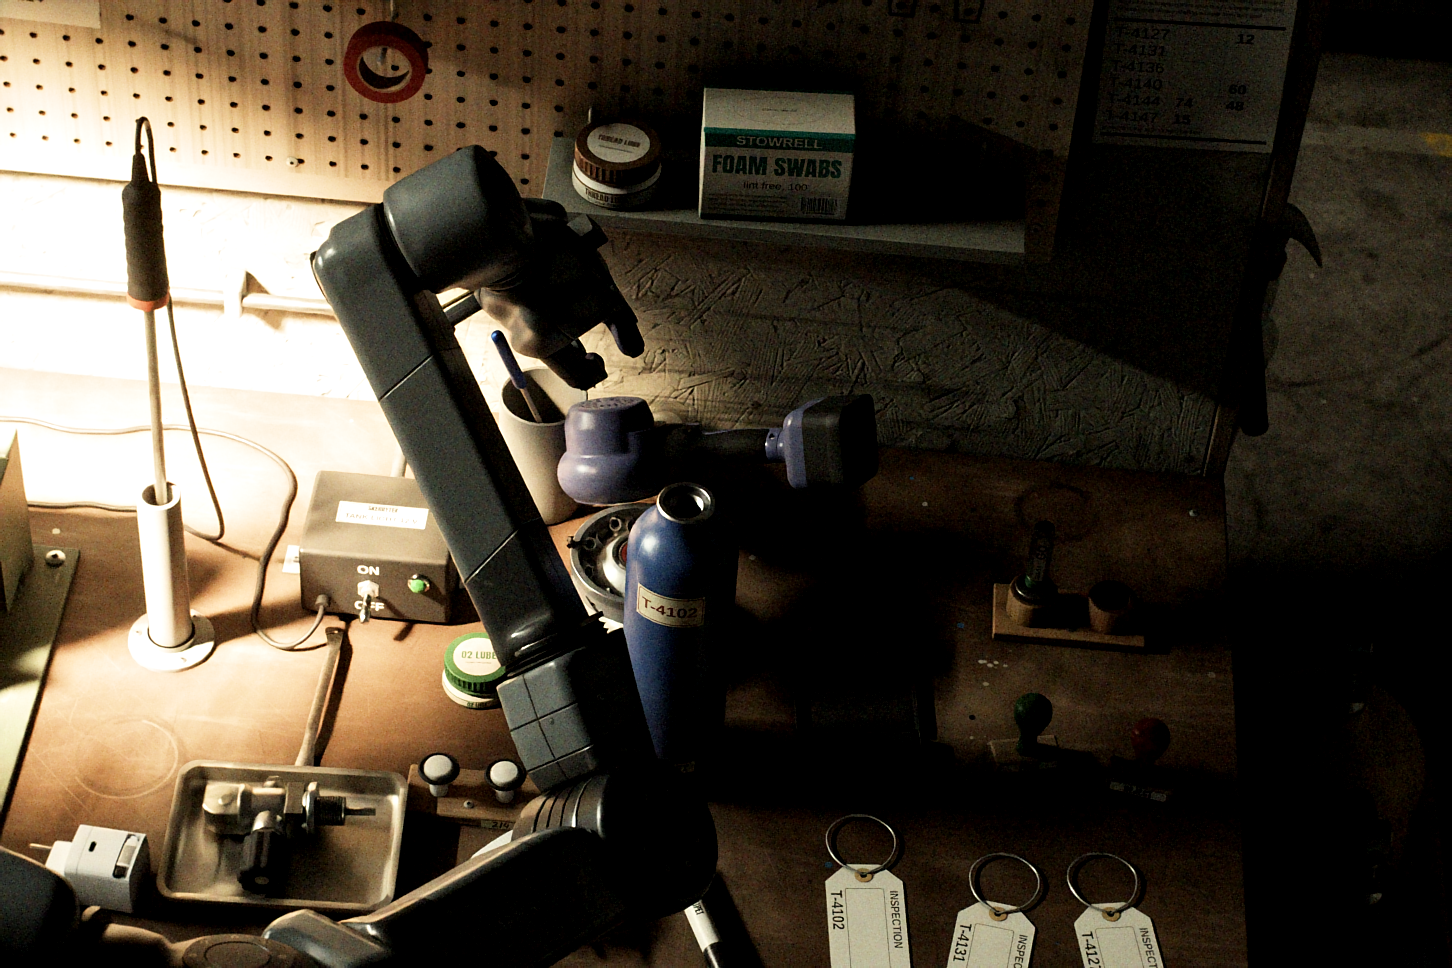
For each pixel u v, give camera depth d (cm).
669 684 241.1
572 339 228.0
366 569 257.2
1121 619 263.0
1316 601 392.6
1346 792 277.2
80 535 266.3
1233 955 242.8
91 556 264.7
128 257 232.6
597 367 237.6
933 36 247.0
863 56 248.9
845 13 245.7
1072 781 254.1
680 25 247.4
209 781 248.0
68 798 246.6
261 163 259.6
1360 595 393.8
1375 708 293.4
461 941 197.5
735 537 236.2
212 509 269.4
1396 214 446.5
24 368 280.5
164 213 267.3
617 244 266.4
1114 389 273.9
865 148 254.5
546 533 219.5
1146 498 277.2
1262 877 283.6
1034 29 245.5
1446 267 439.1
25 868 184.0
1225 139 254.5
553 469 266.0
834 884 245.1
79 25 251.1
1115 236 262.3
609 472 257.5
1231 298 266.1
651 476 258.7
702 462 277.0
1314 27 246.8
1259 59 249.0
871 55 248.2
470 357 276.2
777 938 241.3
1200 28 247.3
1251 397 298.8
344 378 278.8
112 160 260.4
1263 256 262.7
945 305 268.6
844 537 271.6
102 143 259.2
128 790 247.5
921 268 266.0
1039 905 245.1
